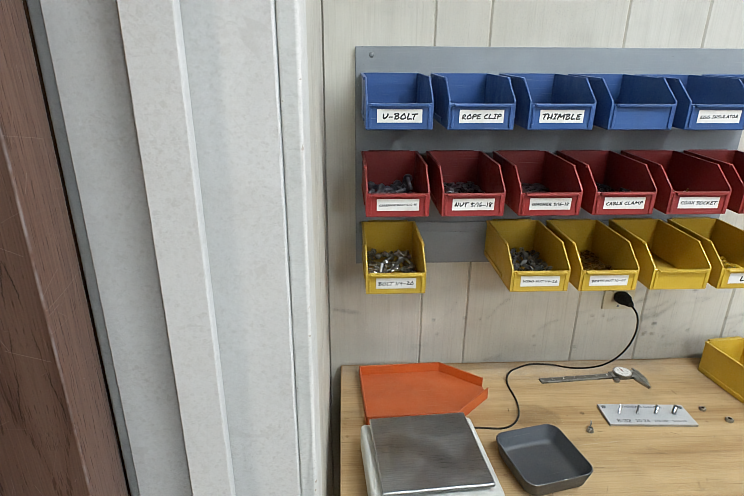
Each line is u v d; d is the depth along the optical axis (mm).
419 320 1136
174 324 317
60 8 262
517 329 1155
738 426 976
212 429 347
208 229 308
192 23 267
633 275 900
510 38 932
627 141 999
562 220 1039
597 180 1013
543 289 902
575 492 826
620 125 804
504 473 863
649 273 911
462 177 998
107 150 288
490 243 1014
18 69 251
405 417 886
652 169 897
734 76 952
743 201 859
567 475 854
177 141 277
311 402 366
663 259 1032
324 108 963
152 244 310
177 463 371
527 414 1006
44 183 272
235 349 339
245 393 352
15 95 249
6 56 243
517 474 831
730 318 1171
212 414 342
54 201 281
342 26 912
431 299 1117
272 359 343
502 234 1044
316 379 400
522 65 938
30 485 317
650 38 943
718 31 944
